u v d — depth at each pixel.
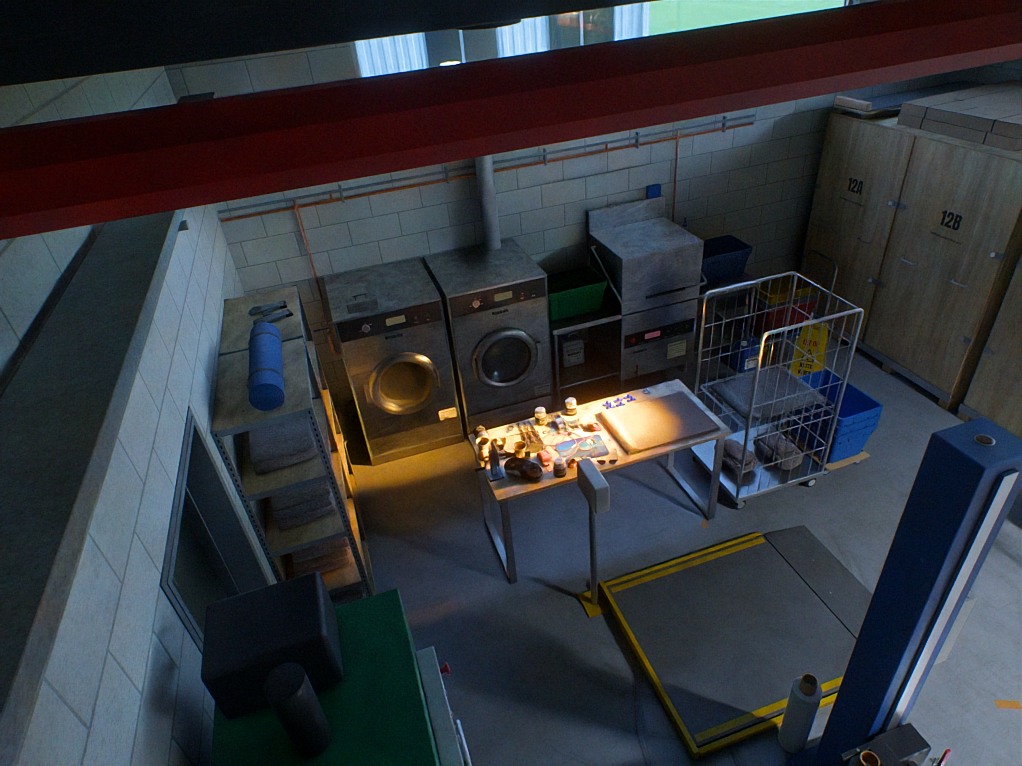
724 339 6.662
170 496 2.416
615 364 6.386
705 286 6.281
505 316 5.412
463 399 5.731
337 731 1.911
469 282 5.322
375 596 2.299
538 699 3.912
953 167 5.161
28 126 0.210
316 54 4.795
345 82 0.230
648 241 5.893
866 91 6.410
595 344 6.780
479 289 5.204
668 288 5.947
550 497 5.312
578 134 0.257
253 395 3.239
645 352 6.265
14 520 1.071
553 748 3.670
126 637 1.783
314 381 4.131
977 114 5.061
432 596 4.602
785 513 4.952
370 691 2.005
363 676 2.048
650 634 4.155
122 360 1.491
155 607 2.025
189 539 3.386
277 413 3.302
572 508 5.188
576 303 5.932
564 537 4.945
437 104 0.229
